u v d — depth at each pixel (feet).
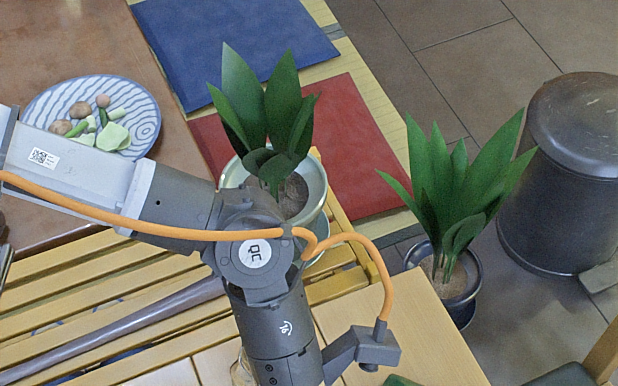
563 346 5.484
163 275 4.157
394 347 2.181
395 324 3.062
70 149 1.942
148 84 5.434
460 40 7.137
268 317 2.056
